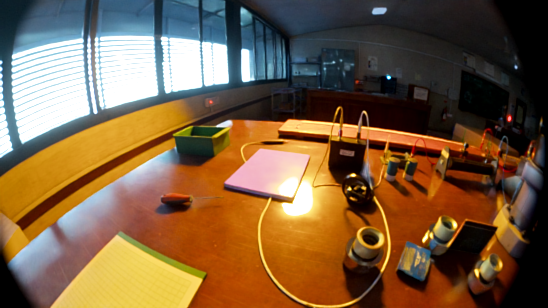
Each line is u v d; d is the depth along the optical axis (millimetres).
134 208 342
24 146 346
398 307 137
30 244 134
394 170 400
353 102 2861
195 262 237
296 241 278
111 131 943
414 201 328
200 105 1825
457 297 100
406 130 2651
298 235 290
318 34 4439
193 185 439
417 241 228
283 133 749
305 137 750
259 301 183
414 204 319
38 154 445
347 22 3660
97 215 300
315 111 3173
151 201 371
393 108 2616
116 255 213
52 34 648
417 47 3432
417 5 1883
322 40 4478
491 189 274
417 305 127
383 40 3806
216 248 266
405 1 1940
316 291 191
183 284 193
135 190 409
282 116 3622
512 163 317
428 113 2341
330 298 178
